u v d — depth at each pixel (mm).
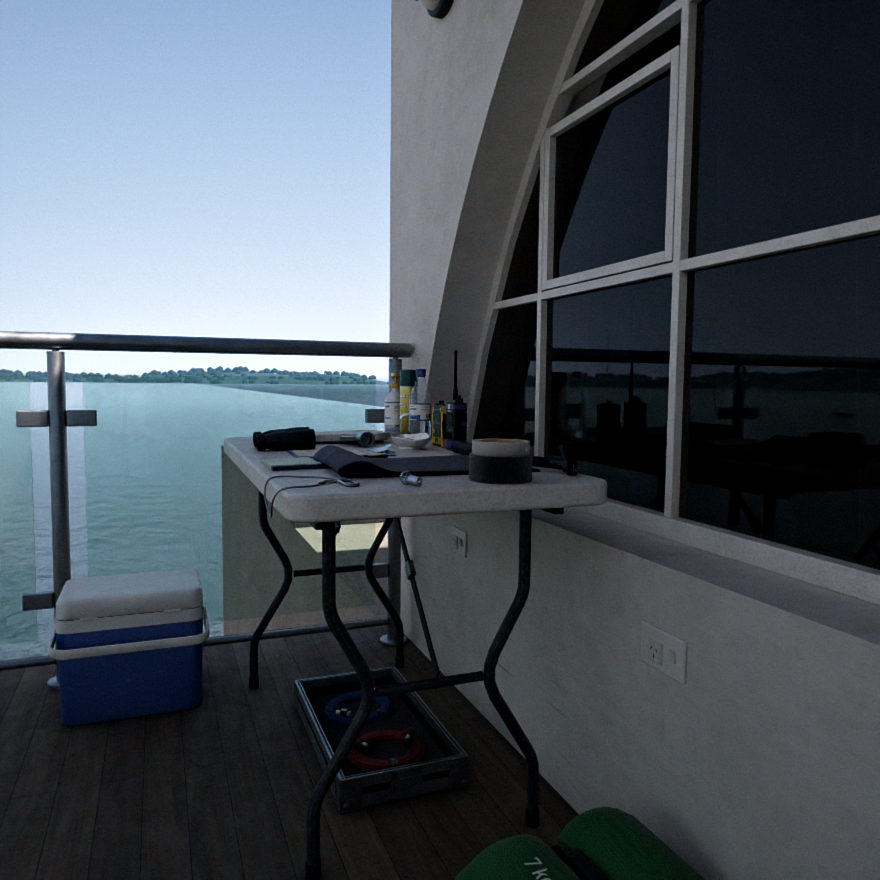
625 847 1135
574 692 1539
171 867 1351
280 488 1194
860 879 912
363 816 1515
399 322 2605
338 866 1358
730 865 1122
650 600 1294
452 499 1202
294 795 1589
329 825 1483
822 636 958
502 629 1430
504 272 2181
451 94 2115
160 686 1962
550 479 1328
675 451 1472
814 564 1144
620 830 1170
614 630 1399
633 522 1580
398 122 2576
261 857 1382
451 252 2136
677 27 2516
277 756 1753
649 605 1297
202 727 1896
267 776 1664
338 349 2365
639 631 1326
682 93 1425
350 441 2116
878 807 887
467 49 2002
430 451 1837
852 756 920
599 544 1442
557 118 1909
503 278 2192
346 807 1521
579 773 1526
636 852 1123
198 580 2075
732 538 1308
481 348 2324
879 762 885
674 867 1103
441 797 1587
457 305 2240
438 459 1586
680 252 1440
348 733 1330
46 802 1554
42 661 2125
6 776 1653
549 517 1700
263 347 2277
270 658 2370
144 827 1471
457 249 2132
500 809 1545
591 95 1931
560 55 1827
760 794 1063
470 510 1216
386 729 1841
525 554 1431
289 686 2155
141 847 1408
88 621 1880
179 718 1944
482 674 1420
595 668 1463
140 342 2147
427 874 1339
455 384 1873
